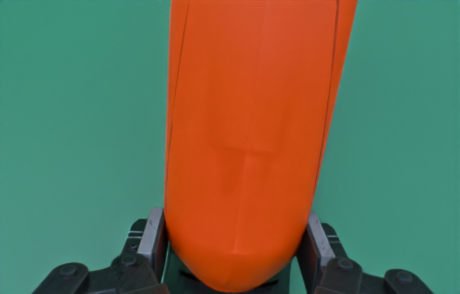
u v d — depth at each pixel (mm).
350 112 310
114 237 270
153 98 306
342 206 285
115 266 138
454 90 322
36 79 307
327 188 289
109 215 275
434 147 304
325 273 140
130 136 295
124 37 323
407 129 308
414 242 279
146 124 299
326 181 291
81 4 332
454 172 298
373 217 283
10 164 283
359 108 312
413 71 326
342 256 158
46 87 305
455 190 293
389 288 136
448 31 341
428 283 270
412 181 294
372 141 303
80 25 325
